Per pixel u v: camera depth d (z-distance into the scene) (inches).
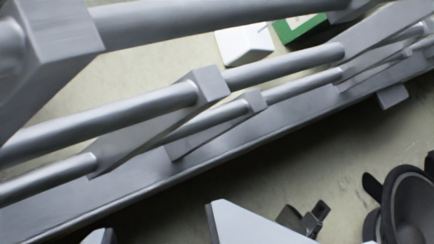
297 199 20.19
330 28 25.65
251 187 18.81
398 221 22.07
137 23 4.02
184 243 16.10
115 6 3.94
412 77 28.54
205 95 7.86
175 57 18.48
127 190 12.83
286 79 22.27
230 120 12.86
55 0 3.44
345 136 23.68
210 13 4.63
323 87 19.90
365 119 25.25
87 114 6.51
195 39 19.46
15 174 13.14
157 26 4.17
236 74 8.61
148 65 17.53
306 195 20.61
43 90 3.72
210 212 6.49
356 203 22.55
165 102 7.43
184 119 8.34
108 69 16.36
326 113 19.83
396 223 21.83
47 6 3.38
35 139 5.88
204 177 17.54
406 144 27.04
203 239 16.64
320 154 22.06
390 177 21.10
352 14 6.71
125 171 12.98
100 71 16.13
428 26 14.34
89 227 14.13
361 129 24.73
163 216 15.93
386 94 23.58
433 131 29.57
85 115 6.48
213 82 8.06
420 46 20.18
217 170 18.03
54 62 3.32
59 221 11.33
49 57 3.27
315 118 19.41
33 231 10.83
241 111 12.38
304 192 20.59
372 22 10.70
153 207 15.80
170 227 15.96
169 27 4.27
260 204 18.82
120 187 12.73
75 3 3.55
